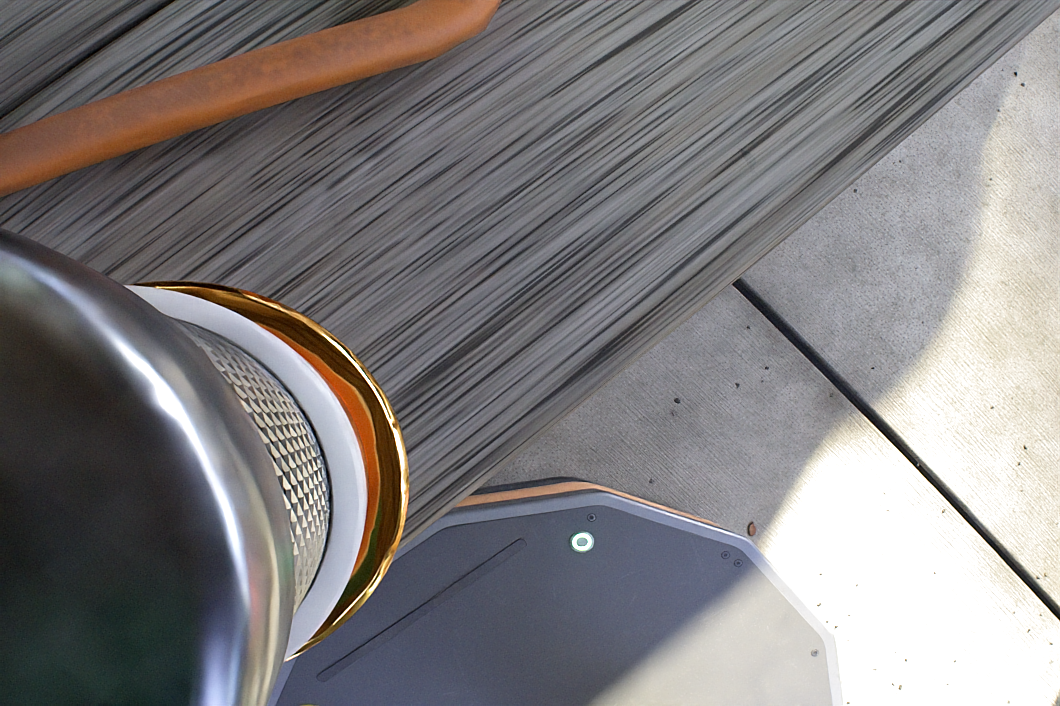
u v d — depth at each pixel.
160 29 0.183
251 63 0.171
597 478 1.050
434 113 0.189
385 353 0.182
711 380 1.083
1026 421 1.138
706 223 0.194
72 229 0.176
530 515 0.780
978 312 1.145
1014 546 1.115
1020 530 1.119
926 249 1.144
